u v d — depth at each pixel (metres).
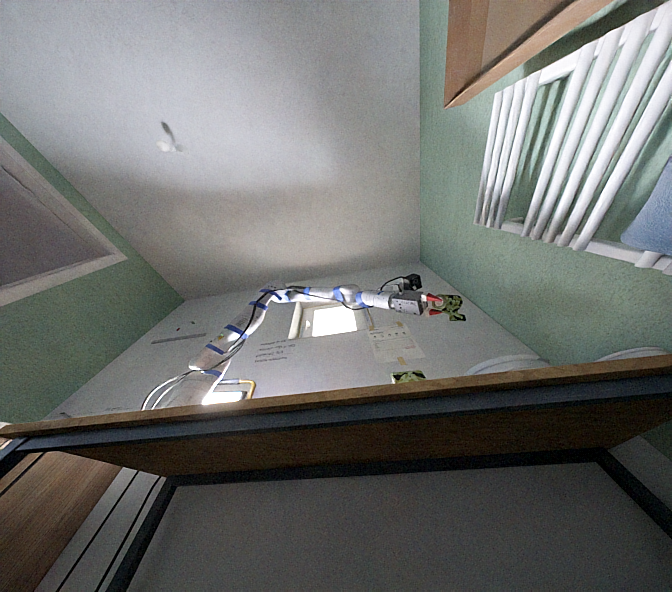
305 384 0.971
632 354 0.363
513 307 0.940
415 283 0.735
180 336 1.585
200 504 0.649
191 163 1.431
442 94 1.029
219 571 0.522
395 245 1.851
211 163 1.433
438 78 1.027
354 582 0.469
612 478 0.498
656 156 0.431
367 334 1.194
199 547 0.566
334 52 1.117
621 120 0.388
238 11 1.026
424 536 0.507
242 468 0.627
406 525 0.529
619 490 0.512
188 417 0.372
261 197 1.578
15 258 1.877
